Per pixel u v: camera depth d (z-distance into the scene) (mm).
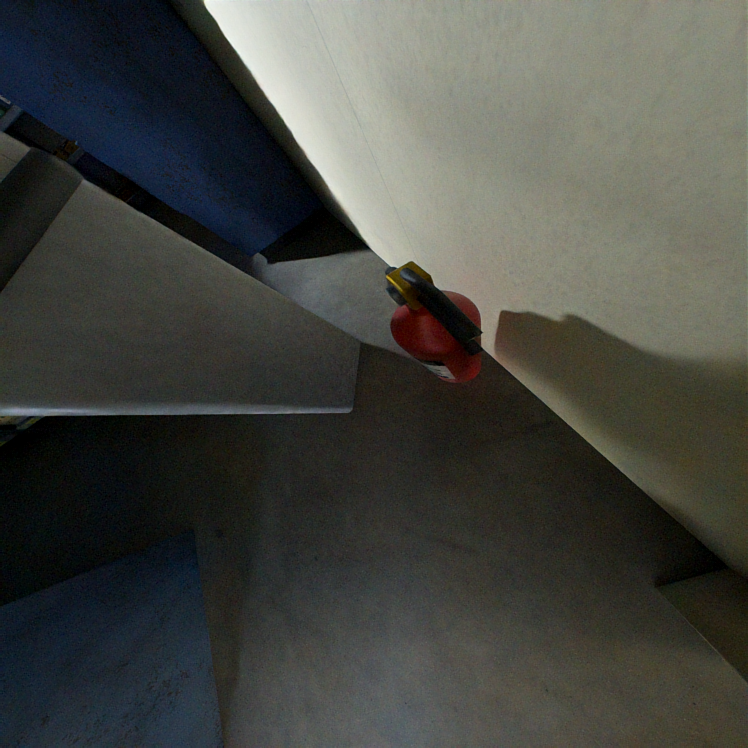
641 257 125
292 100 373
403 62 152
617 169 105
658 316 143
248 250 1068
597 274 155
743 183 80
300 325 507
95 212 239
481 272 291
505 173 154
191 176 777
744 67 65
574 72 92
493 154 150
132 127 644
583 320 203
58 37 504
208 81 628
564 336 248
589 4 77
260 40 302
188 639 604
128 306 257
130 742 463
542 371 385
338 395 627
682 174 90
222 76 630
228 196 864
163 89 611
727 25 62
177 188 789
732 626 305
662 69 76
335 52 199
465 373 499
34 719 416
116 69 561
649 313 146
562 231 152
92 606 536
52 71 533
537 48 96
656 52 74
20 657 443
